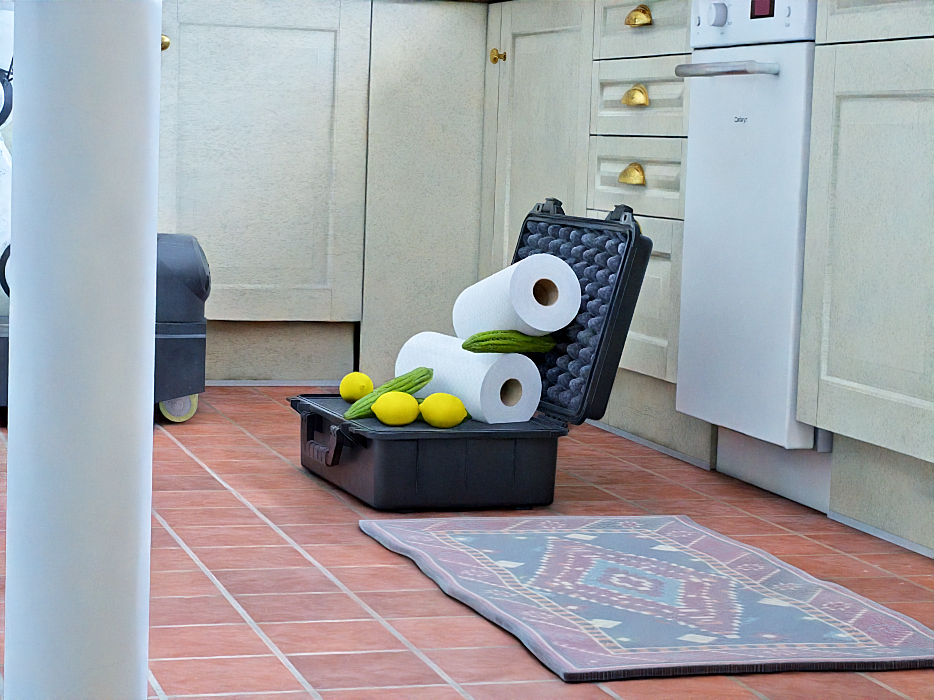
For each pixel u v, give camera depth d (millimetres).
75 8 311
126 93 315
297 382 4820
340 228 4747
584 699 2189
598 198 4121
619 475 3679
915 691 2269
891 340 3011
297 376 4821
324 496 3360
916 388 2953
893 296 3006
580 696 2200
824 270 3208
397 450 3209
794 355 3297
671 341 3771
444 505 3248
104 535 320
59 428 317
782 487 3510
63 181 314
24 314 318
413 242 4802
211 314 4684
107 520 320
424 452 3221
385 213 4776
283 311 4730
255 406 4431
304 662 2301
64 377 316
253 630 2440
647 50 3885
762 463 3584
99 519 320
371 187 4760
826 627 2533
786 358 3307
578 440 4095
